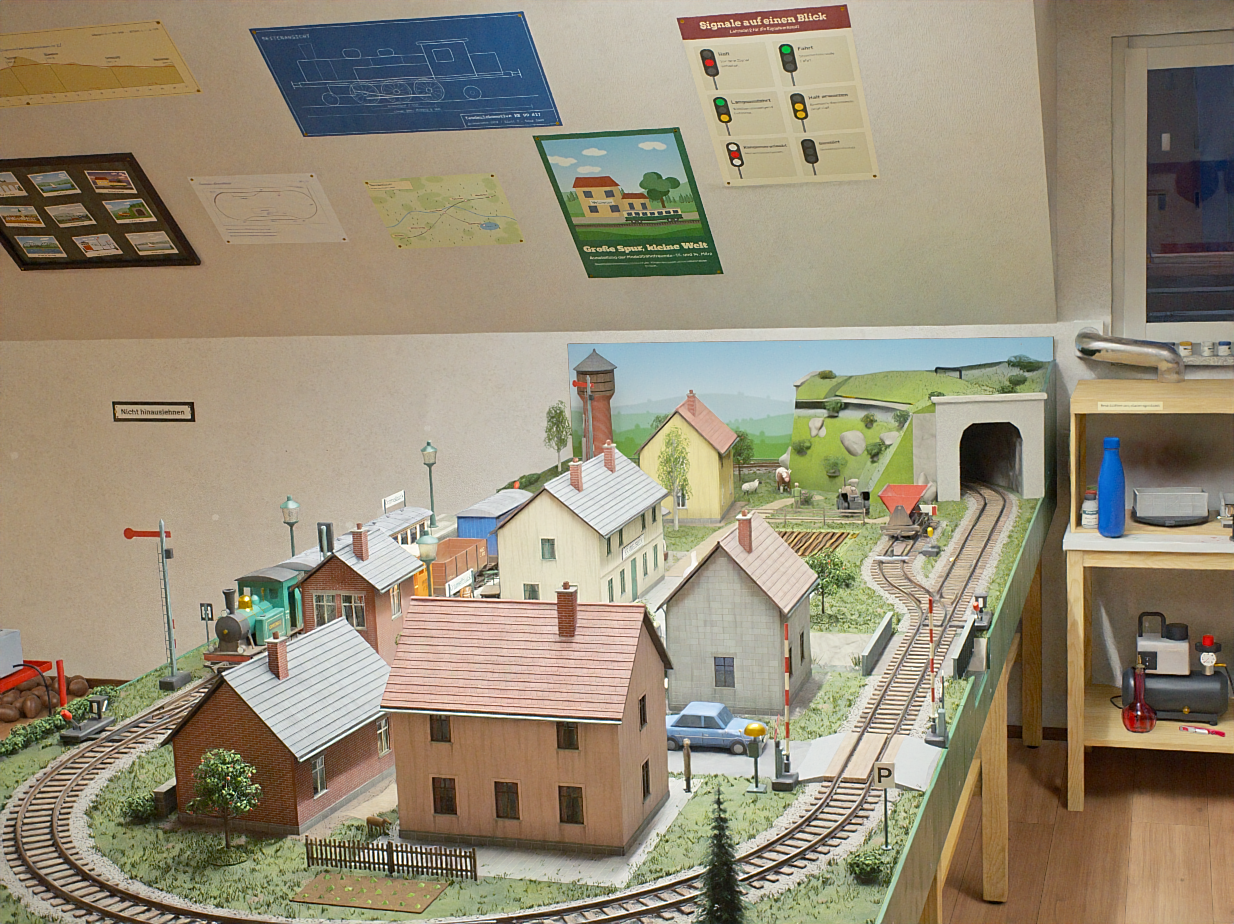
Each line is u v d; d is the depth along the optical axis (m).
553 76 4.622
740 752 2.665
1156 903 4.089
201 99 4.943
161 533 3.137
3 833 2.468
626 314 5.391
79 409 6.104
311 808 2.448
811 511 4.533
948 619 3.347
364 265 5.428
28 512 6.240
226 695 2.429
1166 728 4.710
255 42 4.718
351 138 4.963
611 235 5.094
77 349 6.066
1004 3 4.160
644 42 4.467
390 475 5.786
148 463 6.057
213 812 2.472
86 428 6.109
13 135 5.222
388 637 2.915
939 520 4.325
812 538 4.187
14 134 5.217
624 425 5.492
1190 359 4.942
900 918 2.200
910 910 2.284
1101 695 5.021
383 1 4.514
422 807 2.376
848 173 4.715
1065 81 4.946
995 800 4.073
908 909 2.267
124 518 6.124
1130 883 4.207
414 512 3.899
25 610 6.314
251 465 5.937
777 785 2.511
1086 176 4.972
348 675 2.602
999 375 4.967
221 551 6.028
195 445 5.989
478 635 2.384
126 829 2.475
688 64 4.501
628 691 2.312
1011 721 5.300
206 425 5.963
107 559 6.173
